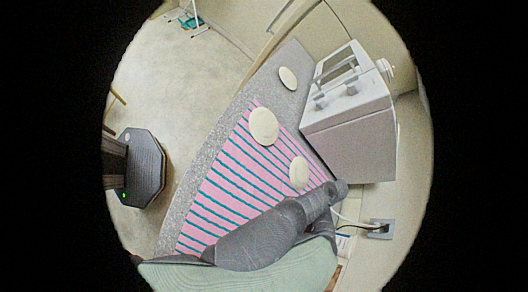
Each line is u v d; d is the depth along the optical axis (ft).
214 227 0.611
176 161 2.723
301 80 1.365
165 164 2.296
